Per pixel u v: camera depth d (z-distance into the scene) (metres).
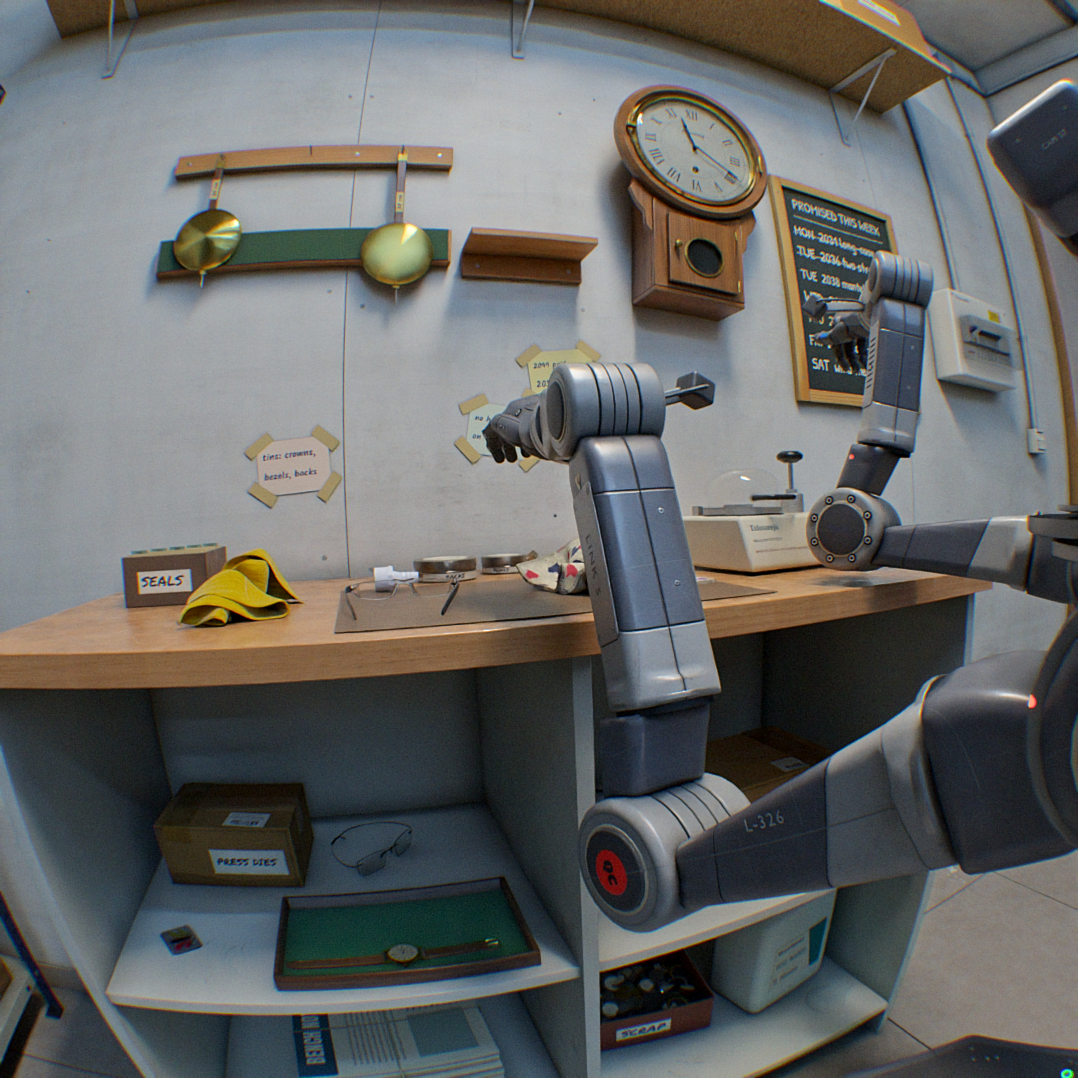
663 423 0.405
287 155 0.840
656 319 1.087
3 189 0.656
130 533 0.819
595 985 0.559
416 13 0.897
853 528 0.605
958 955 0.907
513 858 0.808
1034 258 1.561
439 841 0.856
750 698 1.168
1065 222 0.262
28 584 0.754
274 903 0.650
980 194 1.454
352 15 0.855
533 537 1.032
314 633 0.477
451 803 0.988
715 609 0.547
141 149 0.759
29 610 0.756
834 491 0.627
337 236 0.876
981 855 0.167
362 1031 0.658
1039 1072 0.361
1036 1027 0.601
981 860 0.167
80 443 0.780
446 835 0.876
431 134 0.935
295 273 0.883
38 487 0.756
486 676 0.898
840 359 0.825
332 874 0.741
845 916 0.899
